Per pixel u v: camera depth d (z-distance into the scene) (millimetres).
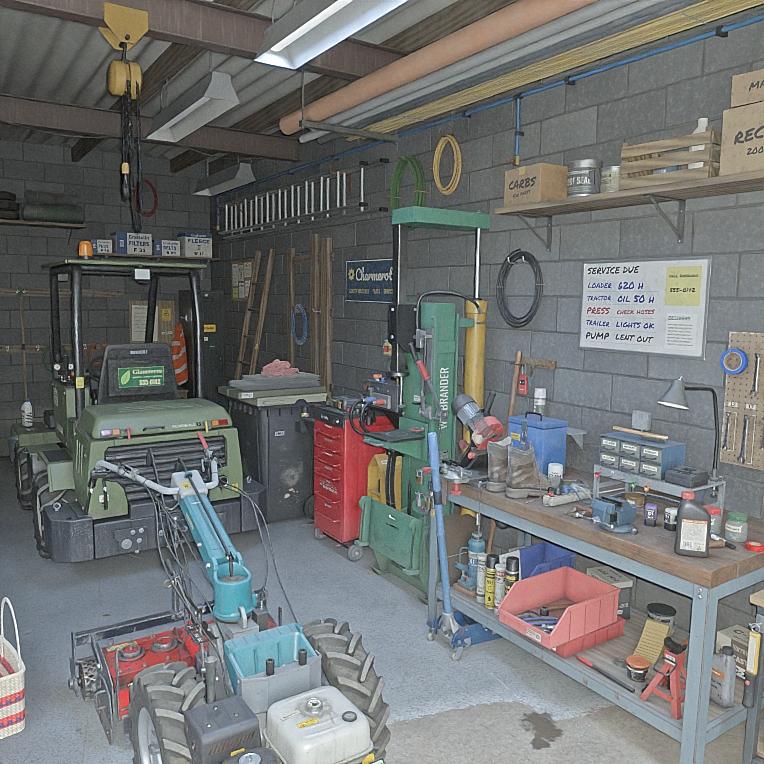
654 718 2568
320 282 6132
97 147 7628
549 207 3480
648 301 3329
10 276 7293
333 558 4663
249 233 7202
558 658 2972
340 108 3526
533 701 3021
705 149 2747
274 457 5223
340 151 5715
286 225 6453
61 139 7089
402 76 3034
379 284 5322
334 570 4457
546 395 3936
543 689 3116
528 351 4036
